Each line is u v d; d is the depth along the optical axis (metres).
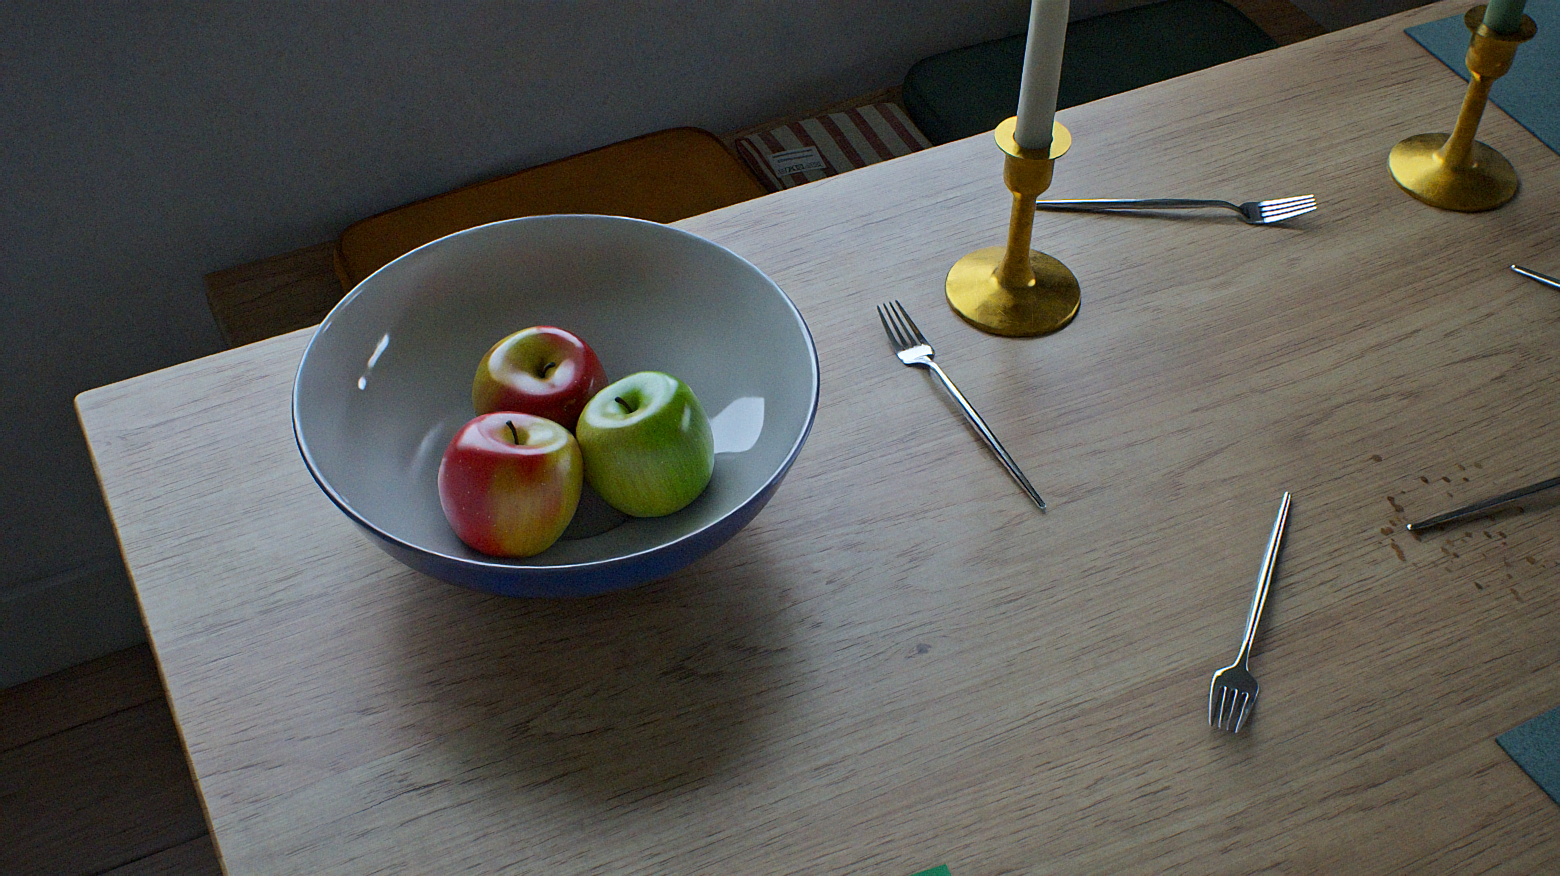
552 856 0.846
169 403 1.056
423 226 1.597
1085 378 1.081
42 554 1.769
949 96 1.752
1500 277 1.152
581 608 0.951
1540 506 1.012
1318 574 0.974
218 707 0.903
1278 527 0.989
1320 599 0.962
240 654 0.927
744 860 0.845
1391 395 1.074
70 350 1.634
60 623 1.817
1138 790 0.875
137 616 1.857
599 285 1.050
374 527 0.866
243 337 1.547
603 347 1.045
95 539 1.787
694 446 0.942
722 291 1.024
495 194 1.631
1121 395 1.071
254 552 0.976
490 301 1.042
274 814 0.860
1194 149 1.245
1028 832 0.858
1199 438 1.046
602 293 1.051
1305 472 1.028
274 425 1.044
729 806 0.866
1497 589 0.968
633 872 0.840
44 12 1.425
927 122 1.740
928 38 1.851
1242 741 0.897
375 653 0.928
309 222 1.660
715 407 1.010
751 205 1.195
